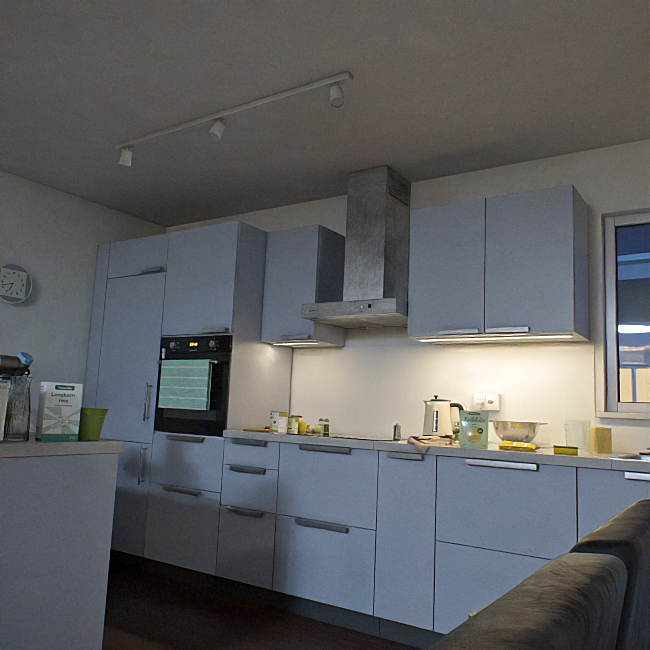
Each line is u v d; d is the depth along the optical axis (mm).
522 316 2934
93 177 3926
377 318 3432
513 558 2551
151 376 3928
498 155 3325
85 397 4274
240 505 3387
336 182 3825
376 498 2935
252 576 3277
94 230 4421
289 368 4053
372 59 2471
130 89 2795
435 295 3200
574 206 2898
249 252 3760
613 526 707
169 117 3053
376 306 3230
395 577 2828
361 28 2274
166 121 3098
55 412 2012
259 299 3823
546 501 2509
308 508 3139
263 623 3018
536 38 2287
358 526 2968
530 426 2951
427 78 2593
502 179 3451
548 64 2451
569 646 354
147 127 3175
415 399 3559
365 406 3736
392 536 2863
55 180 4011
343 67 2538
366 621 2949
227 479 3463
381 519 2905
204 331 3674
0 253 3848
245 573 3306
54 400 2012
